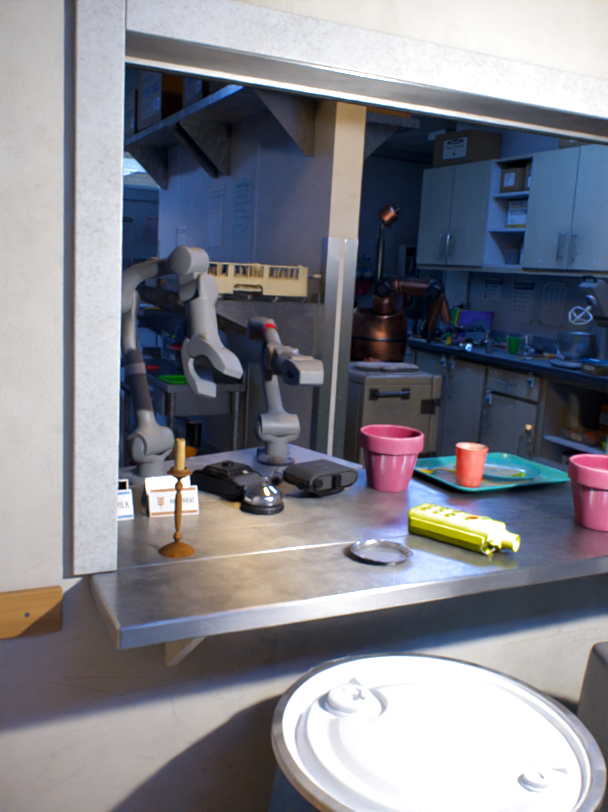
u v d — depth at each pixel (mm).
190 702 1306
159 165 4710
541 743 1114
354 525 1472
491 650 1584
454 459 1988
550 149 5228
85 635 1206
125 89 6038
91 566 1175
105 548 1179
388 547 1360
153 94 3859
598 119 1454
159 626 1037
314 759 1040
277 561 1271
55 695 1202
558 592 1636
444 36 1283
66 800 1242
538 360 4753
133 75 5557
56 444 1133
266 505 1500
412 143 7784
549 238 4786
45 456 1130
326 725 1128
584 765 1069
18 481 1120
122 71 1066
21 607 1139
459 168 5569
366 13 1217
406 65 1248
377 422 3154
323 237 2910
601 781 1016
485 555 1354
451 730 1121
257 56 1152
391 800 975
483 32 1313
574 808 975
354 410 3180
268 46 1146
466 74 1298
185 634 1056
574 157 4586
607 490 1490
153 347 4707
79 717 1226
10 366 1087
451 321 5725
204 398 3549
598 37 1418
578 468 1515
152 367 3864
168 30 1082
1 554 1128
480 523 1380
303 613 1132
